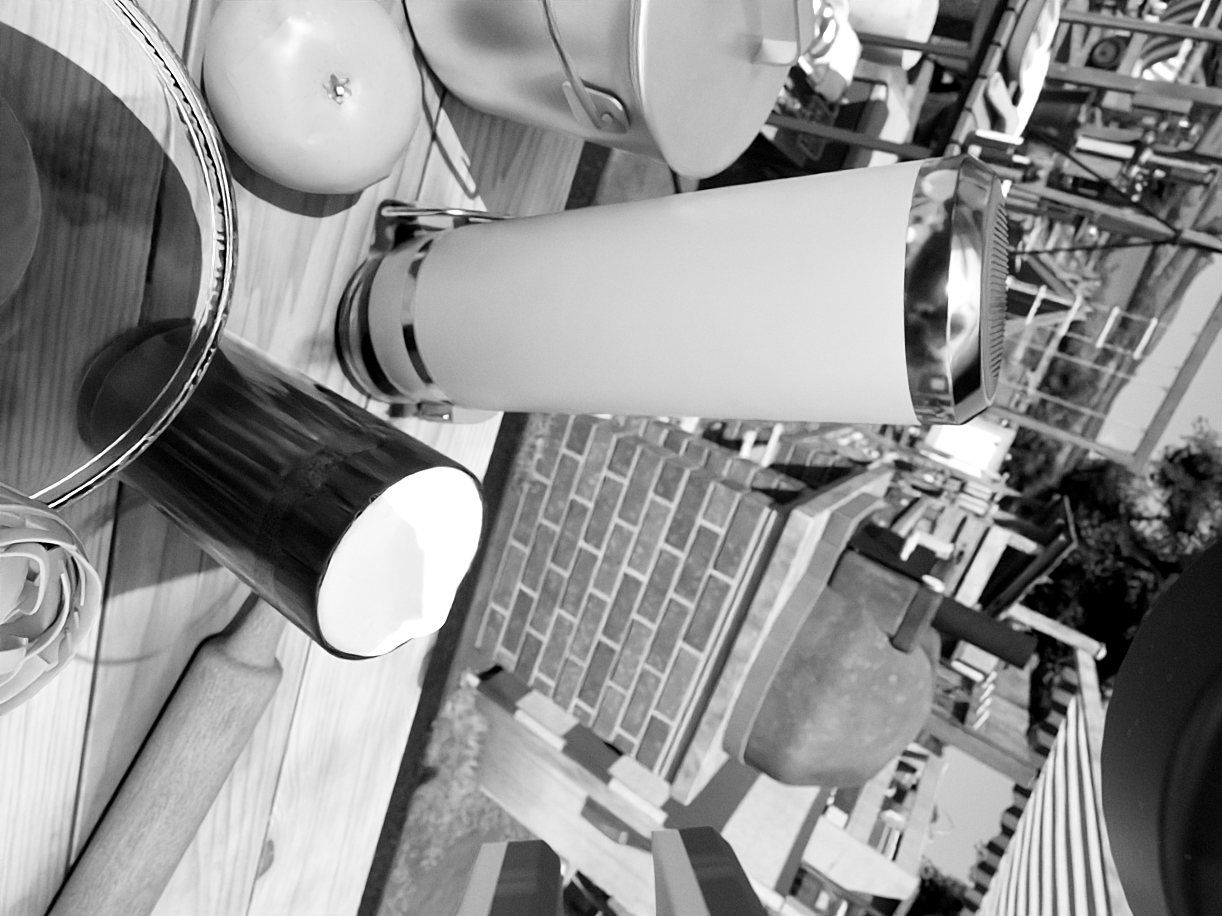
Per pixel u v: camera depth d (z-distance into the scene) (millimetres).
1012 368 9232
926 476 4799
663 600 1960
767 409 235
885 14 2355
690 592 1919
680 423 2695
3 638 180
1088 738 3661
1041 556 3654
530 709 2301
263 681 320
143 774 310
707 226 224
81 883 307
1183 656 206
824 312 202
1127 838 220
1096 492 21022
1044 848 3891
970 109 1511
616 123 261
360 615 199
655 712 2006
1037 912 3524
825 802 2284
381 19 232
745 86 282
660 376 240
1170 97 3562
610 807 2177
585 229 252
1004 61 1558
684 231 228
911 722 1854
